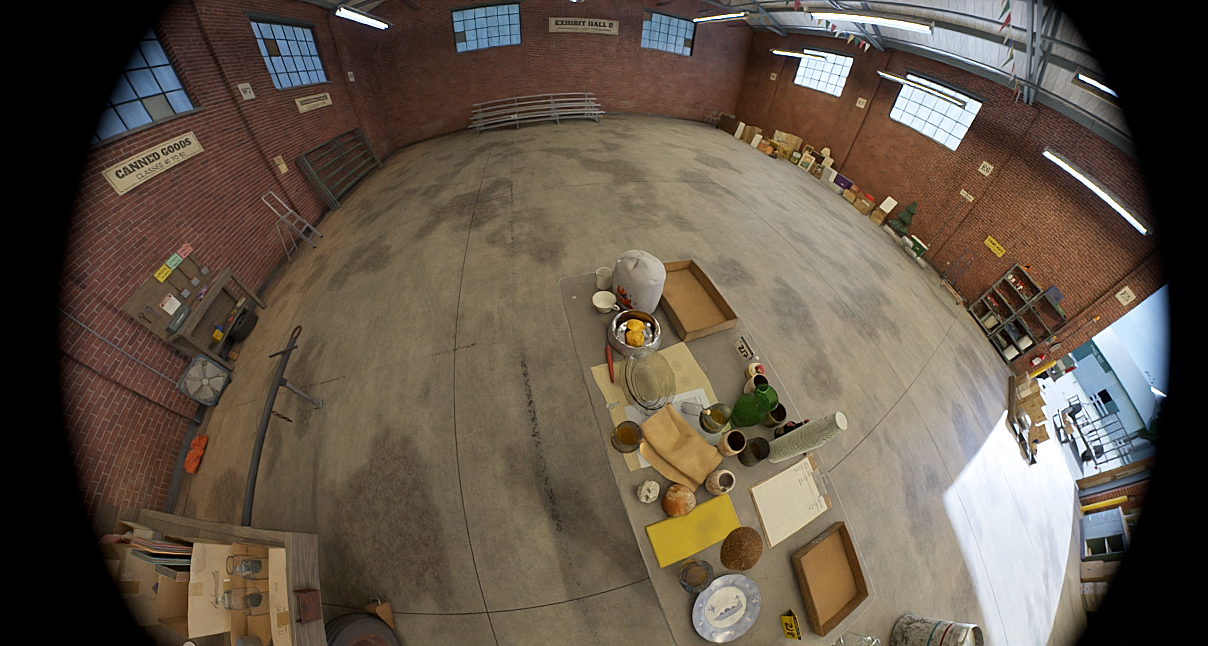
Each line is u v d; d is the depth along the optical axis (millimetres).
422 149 6038
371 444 1261
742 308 2187
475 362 1724
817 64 4732
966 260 2990
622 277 979
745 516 637
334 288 2119
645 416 833
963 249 3002
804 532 582
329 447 1165
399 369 1625
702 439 766
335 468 1094
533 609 868
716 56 6957
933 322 2493
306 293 2060
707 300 1159
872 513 1095
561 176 3738
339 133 3468
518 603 878
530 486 1286
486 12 4141
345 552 797
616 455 754
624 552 1101
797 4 2180
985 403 1549
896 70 2595
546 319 1985
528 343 1848
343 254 2533
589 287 1165
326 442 1179
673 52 6719
